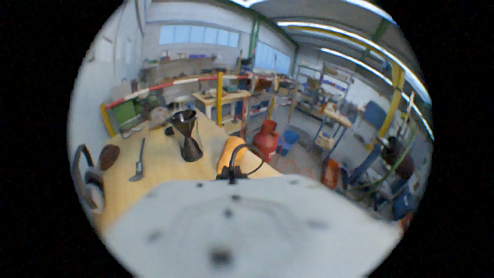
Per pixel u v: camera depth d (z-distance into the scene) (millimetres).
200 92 1086
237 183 53
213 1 1398
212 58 2798
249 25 2972
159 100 822
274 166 1384
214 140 381
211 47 2723
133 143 268
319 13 1419
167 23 1163
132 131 321
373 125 1956
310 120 2997
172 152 295
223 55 3239
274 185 50
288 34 4475
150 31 948
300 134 2025
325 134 1790
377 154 622
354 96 4799
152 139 318
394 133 2591
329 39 3041
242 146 156
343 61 4323
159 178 208
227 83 3378
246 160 326
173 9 888
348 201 838
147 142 298
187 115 267
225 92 1310
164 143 318
